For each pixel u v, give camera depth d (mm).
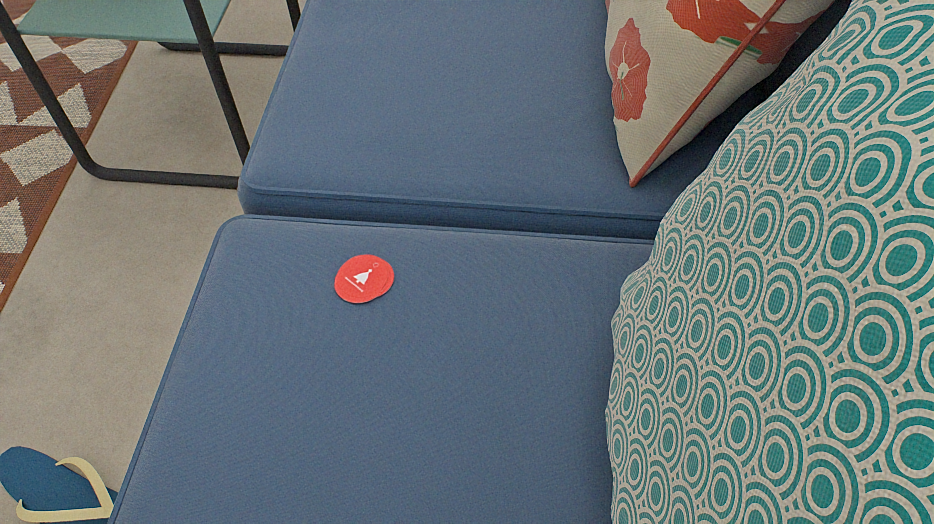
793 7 662
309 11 1051
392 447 680
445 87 947
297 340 742
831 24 751
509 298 763
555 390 706
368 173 870
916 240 333
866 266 352
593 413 692
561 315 751
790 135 434
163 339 1214
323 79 960
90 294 1268
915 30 387
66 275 1292
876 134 369
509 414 694
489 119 911
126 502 658
